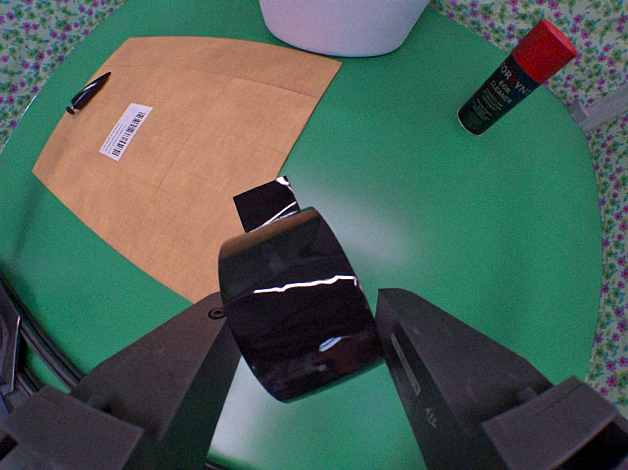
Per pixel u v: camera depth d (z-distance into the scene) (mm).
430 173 192
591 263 193
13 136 175
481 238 183
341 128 194
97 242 159
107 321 146
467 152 201
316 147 189
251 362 66
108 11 238
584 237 200
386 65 218
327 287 73
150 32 223
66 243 155
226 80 195
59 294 143
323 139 191
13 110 163
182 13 234
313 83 199
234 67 200
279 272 76
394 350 69
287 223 95
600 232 207
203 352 52
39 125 181
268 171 178
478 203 190
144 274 159
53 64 198
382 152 192
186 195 170
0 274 125
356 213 180
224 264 82
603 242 201
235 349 75
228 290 74
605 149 207
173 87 192
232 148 180
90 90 175
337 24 161
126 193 167
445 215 185
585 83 195
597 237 204
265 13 180
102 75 181
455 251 179
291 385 70
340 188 183
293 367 68
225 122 185
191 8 238
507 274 178
